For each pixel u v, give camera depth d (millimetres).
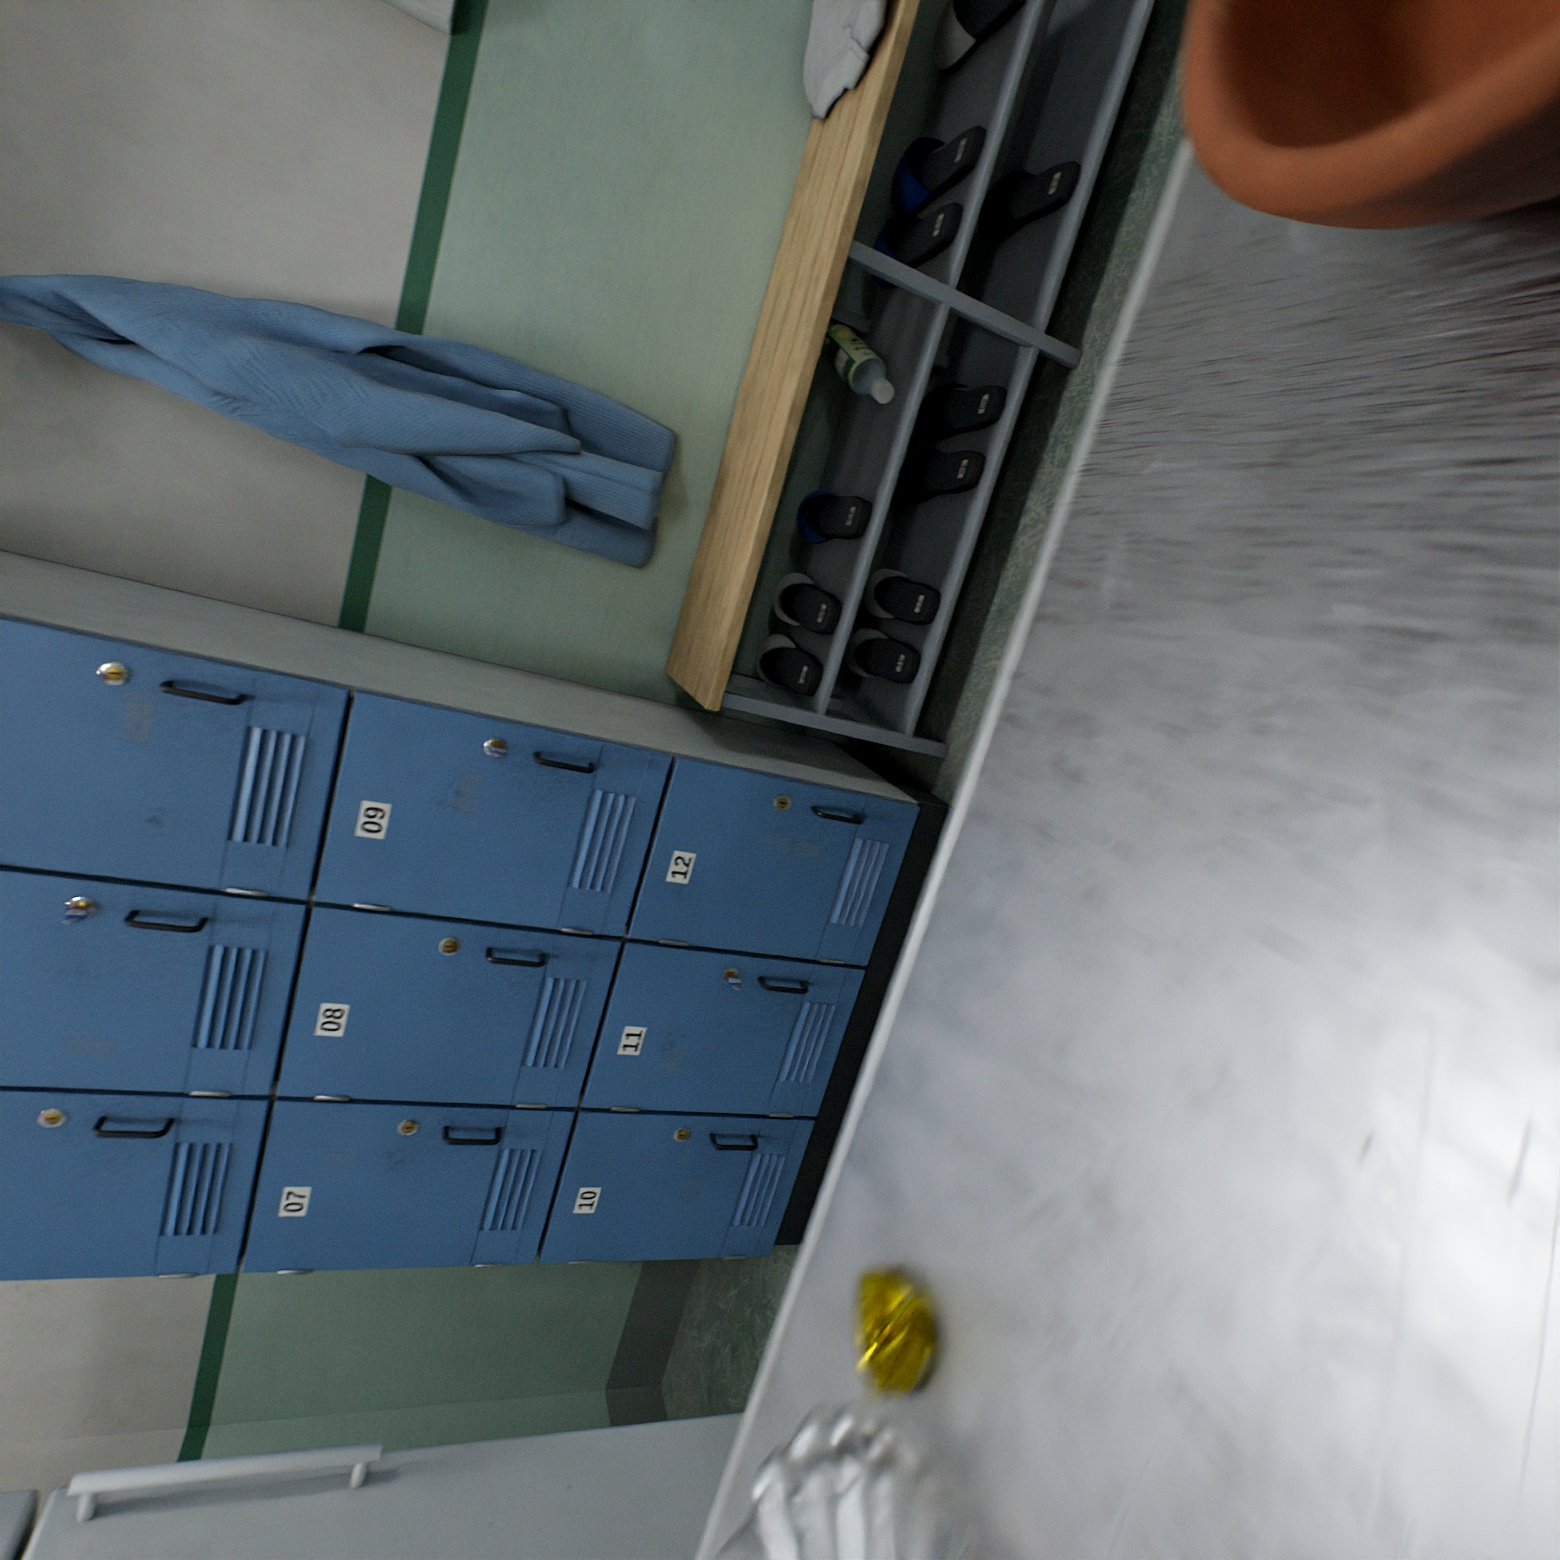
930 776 1602
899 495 1735
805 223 1398
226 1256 1268
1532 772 89
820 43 1389
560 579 1565
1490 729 94
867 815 1420
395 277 1356
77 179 1202
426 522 1467
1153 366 153
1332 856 107
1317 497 118
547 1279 1989
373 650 1369
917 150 1450
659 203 1448
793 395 1283
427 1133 1319
